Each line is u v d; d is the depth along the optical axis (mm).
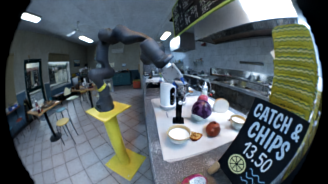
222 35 2268
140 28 3742
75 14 1355
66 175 411
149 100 1031
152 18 2839
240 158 164
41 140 600
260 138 135
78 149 964
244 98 1384
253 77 1480
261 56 1311
